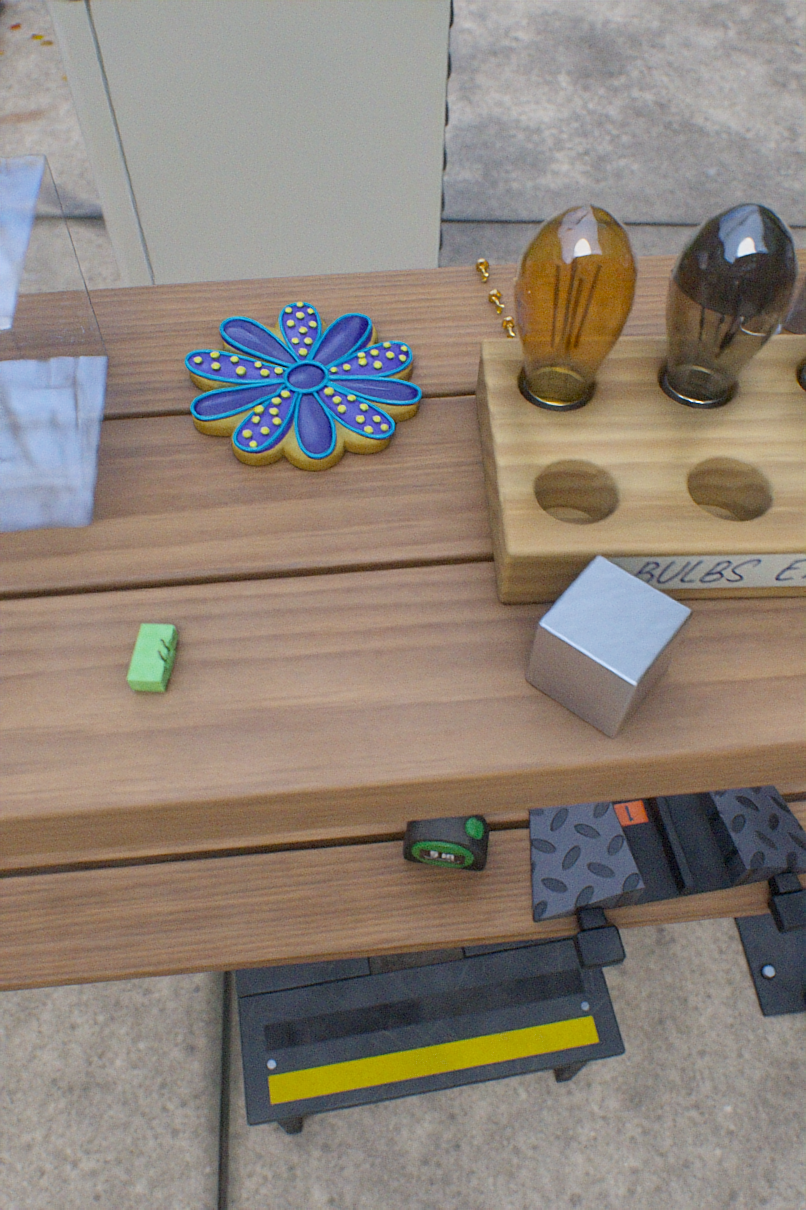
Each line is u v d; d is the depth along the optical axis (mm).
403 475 401
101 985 1184
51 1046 1143
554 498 380
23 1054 1138
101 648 352
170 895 818
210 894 818
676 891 818
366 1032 951
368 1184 1063
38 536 382
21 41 2585
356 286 474
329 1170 1071
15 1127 1093
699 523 343
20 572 372
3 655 350
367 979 981
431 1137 1091
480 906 814
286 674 346
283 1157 1078
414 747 329
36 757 326
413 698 341
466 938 800
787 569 349
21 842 332
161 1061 1135
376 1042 946
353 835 851
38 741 330
